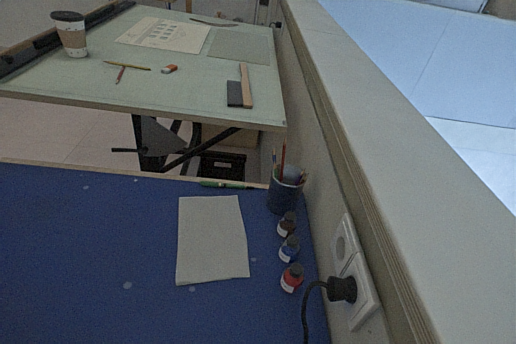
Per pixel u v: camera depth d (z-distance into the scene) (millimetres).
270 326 478
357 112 532
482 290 269
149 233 578
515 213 4492
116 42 1014
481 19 2628
